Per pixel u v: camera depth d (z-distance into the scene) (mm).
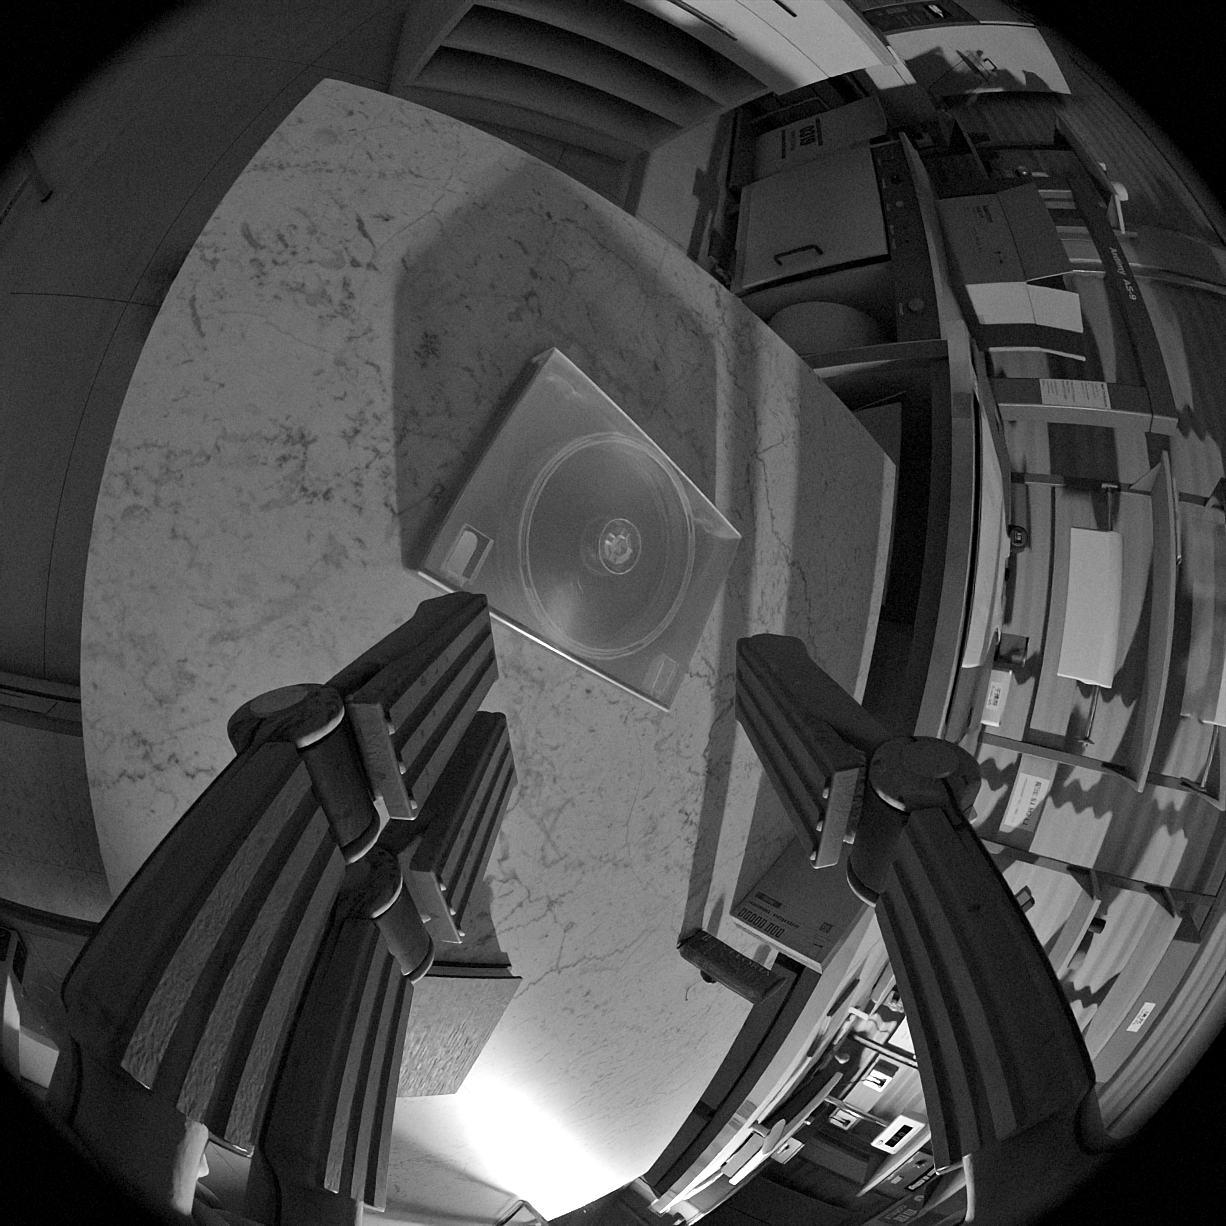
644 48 562
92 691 137
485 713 102
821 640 510
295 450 189
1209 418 492
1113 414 626
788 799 68
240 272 149
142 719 155
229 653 182
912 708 704
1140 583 782
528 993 322
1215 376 416
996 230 706
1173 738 633
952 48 564
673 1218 721
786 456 423
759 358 384
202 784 176
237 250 144
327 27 403
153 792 158
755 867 507
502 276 234
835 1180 856
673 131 904
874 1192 677
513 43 524
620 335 291
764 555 417
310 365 185
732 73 684
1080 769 880
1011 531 1020
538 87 736
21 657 442
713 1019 551
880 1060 987
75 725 406
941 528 699
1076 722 915
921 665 703
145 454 143
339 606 214
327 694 51
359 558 217
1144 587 771
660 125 922
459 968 274
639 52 558
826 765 56
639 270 291
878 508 580
